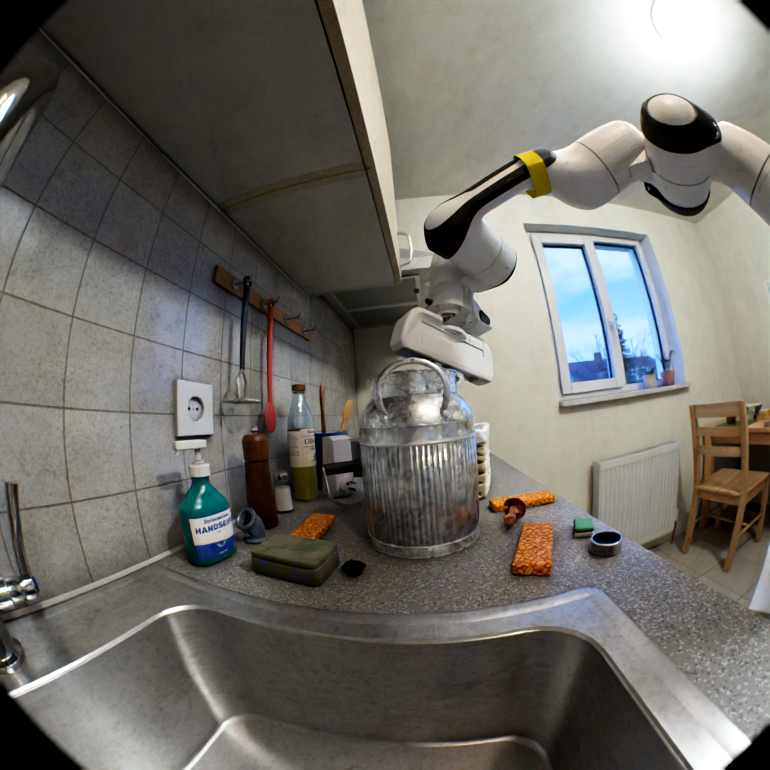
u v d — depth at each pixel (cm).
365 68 34.6
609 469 124.2
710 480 98.8
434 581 25.9
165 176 27.8
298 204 48.1
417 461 33.0
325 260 71.2
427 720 13.8
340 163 39.4
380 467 34.6
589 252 156.7
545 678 13.3
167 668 11.0
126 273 24.5
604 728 5.3
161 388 31.6
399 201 165.0
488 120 101.5
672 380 130.6
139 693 6.3
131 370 26.3
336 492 61.9
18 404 9.7
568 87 71.9
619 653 9.4
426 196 163.4
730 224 103.0
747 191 12.5
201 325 41.2
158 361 31.3
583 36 41.9
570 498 133.6
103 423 21.1
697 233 141.8
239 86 20.3
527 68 67.3
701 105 43.0
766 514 70.6
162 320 32.1
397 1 40.7
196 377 39.6
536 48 55.7
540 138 108.5
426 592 23.8
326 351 108.1
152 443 28.7
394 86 82.9
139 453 26.1
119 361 24.3
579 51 50.4
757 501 89.3
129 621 11.1
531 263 151.9
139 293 27.3
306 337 87.6
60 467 13.9
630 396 132.0
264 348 62.9
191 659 14.0
